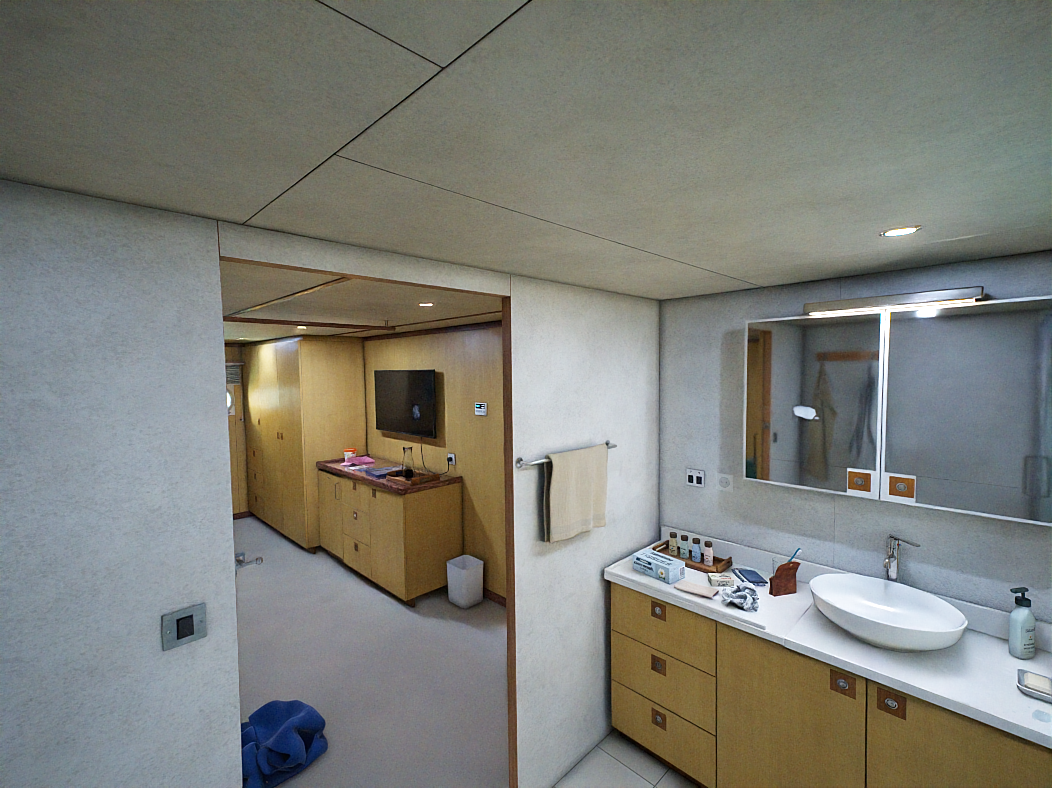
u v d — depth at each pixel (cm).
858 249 144.7
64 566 93.4
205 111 64.0
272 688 261.8
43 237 89.9
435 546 357.7
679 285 201.5
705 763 188.0
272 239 116.6
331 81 57.5
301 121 66.5
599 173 84.9
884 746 146.8
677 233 123.5
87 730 96.8
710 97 61.9
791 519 207.1
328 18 47.5
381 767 208.8
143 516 101.3
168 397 103.4
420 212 104.4
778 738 168.2
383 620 329.2
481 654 288.4
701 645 186.3
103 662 97.9
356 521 390.7
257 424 531.2
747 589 188.6
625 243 132.4
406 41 50.7
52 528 92.0
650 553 218.5
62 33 49.9
